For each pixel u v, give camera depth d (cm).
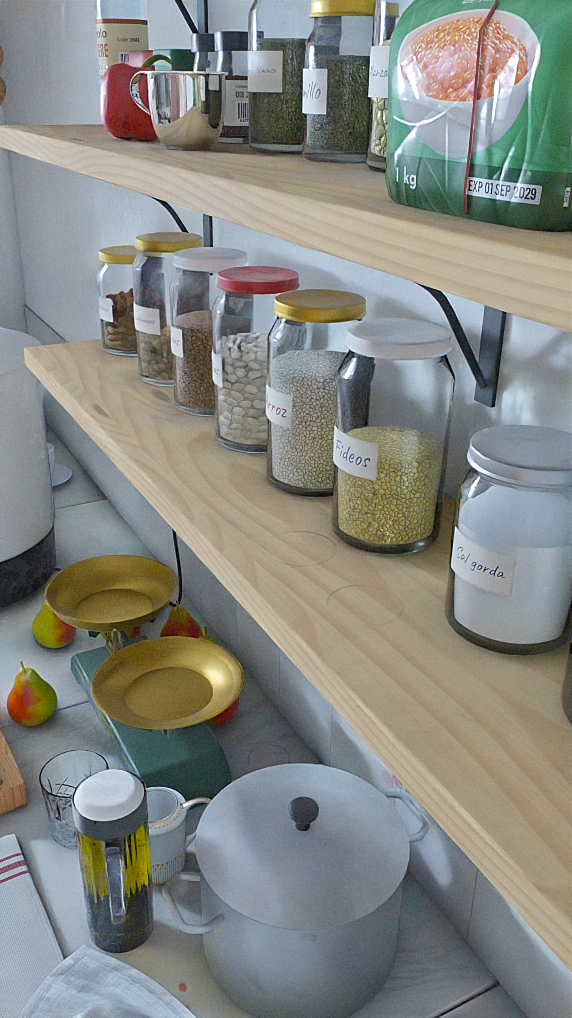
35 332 232.6
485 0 40.9
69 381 116.1
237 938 86.3
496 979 94.5
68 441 223.4
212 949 91.6
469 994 93.0
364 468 71.6
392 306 88.5
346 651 62.3
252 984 87.9
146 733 121.3
